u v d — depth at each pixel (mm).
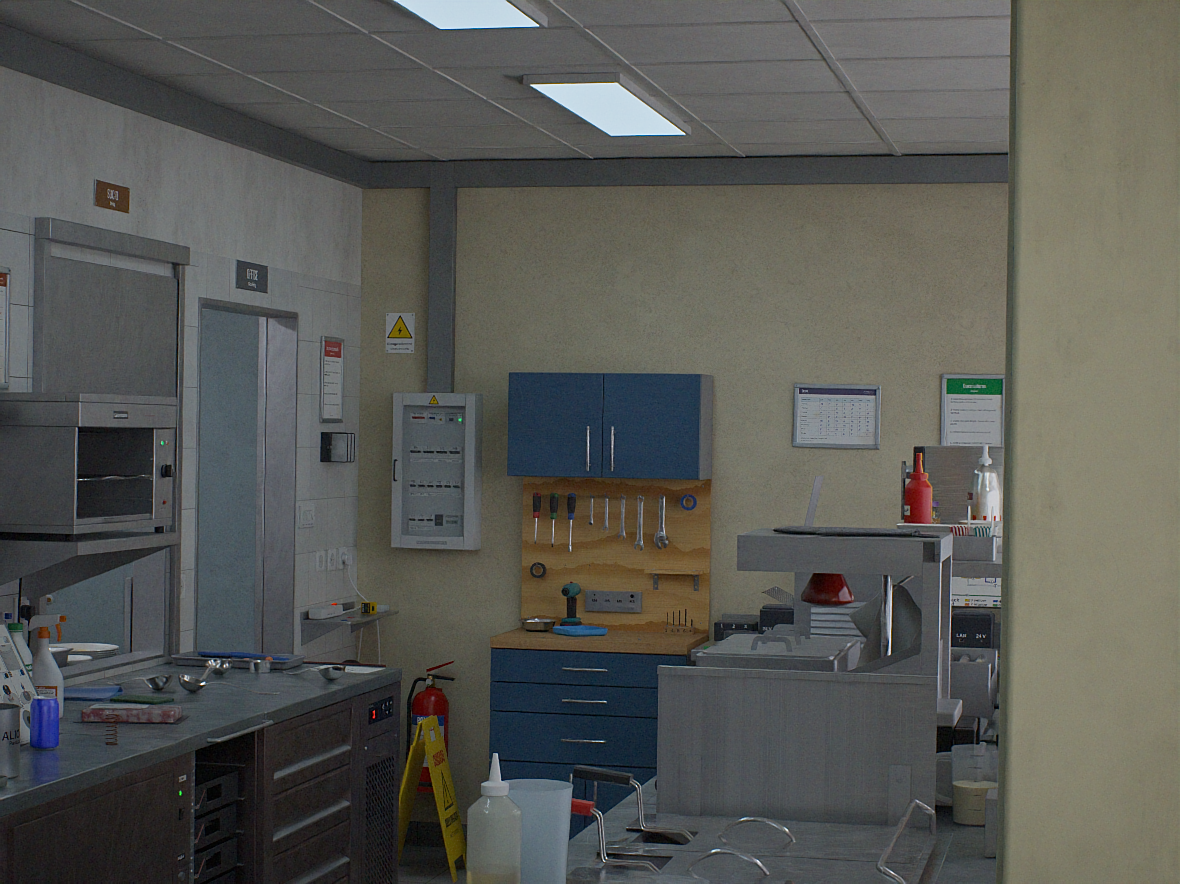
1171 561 3096
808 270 8594
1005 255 8425
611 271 8770
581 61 6481
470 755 8905
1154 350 3101
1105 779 3117
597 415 8476
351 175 8716
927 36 5979
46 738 5181
